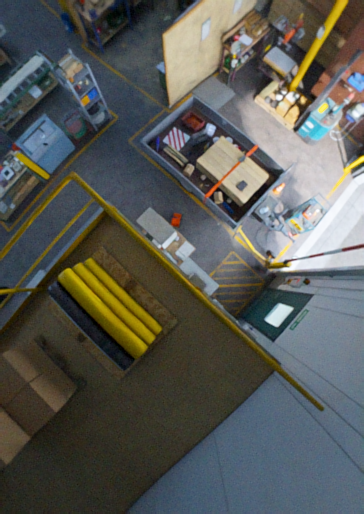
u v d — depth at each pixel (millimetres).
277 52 5108
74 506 2462
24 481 2481
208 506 1699
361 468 1151
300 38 4477
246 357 2604
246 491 1555
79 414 2546
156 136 4849
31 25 5798
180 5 5852
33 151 4694
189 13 3599
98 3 4863
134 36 5774
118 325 2171
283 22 4433
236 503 1541
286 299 3902
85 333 2176
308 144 5494
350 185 5477
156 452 2516
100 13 4864
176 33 3746
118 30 5581
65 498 2468
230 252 5348
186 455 2496
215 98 5582
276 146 5534
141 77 5671
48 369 2281
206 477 1968
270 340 3275
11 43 5505
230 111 5597
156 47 5746
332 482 1202
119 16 5589
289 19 5377
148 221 2901
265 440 1819
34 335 2612
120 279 2643
